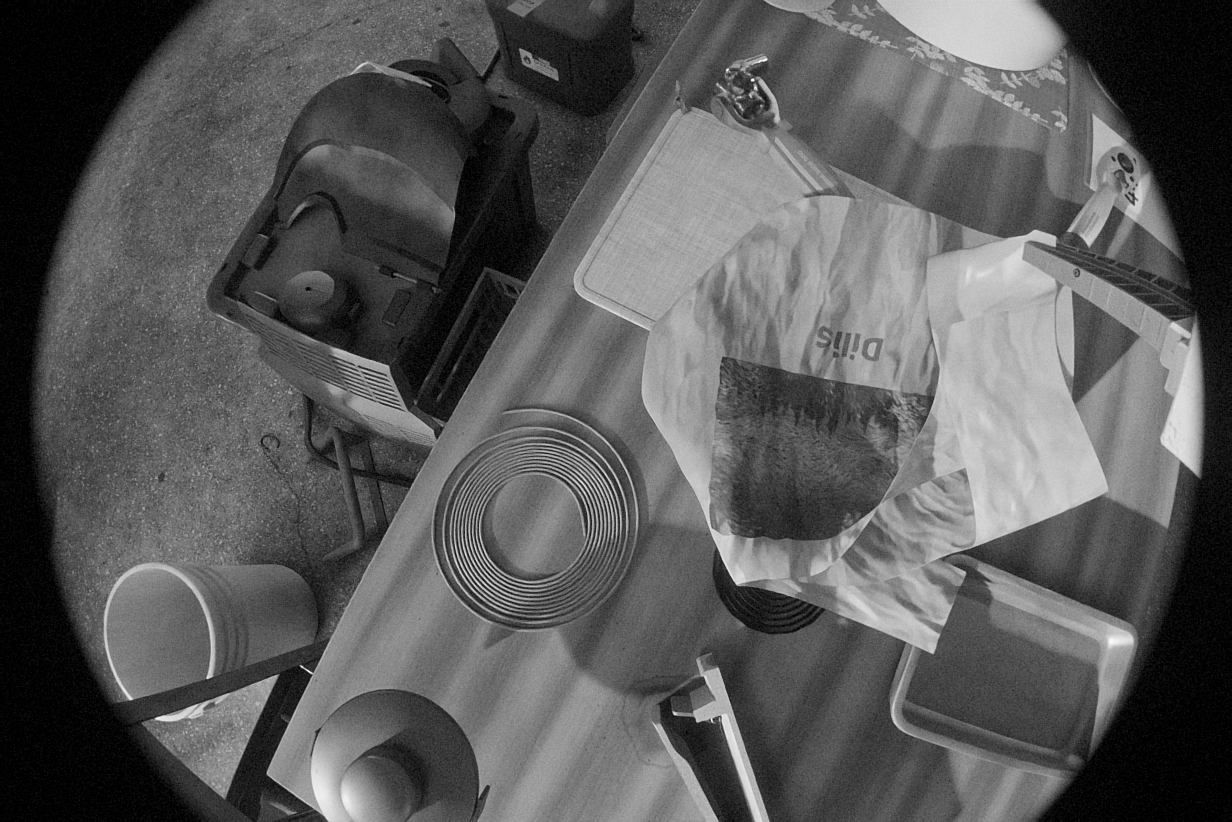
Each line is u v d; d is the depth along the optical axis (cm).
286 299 89.9
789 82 45.9
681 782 33.3
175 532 121.9
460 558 36.8
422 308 92.6
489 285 106.5
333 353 78.3
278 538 121.2
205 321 135.1
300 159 93.6
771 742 33.7
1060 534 36.2
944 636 34.5
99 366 133.3
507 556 37.0
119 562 120.3
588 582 36.5
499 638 35.8
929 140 44.2
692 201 42.7
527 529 37.4
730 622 35.6
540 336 40.7
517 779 33.6
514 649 35.6
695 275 41.1
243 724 111.1
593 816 32.9
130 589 86.6
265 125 150.2
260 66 156.8
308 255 99.0
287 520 122.2
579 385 39.7
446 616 36.2
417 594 36.5
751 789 29.8
